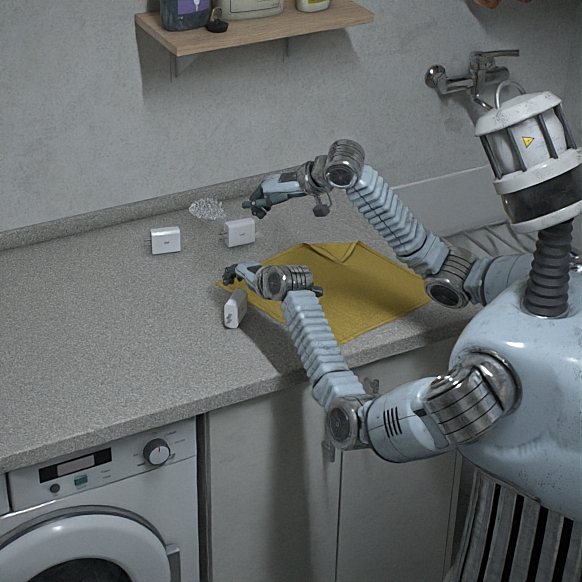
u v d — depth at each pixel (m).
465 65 3.216
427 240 2.401
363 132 3.162
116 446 2.387
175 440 2.451
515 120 1.892
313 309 2.326
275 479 2.611
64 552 2.395
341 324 2.589
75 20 2.658
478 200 3.444
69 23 2.655
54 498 2.375
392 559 2.922
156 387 2.397
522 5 3.212
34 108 2.708
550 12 3.267
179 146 2.926
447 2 3.096
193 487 2.539
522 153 1.916
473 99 3.179
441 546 2.987
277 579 2.763
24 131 2.723
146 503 2.498
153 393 2.381
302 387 2.523
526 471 2.030
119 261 2.785
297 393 2.524
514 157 1.924
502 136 1.927
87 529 2.399
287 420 2.547
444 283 2.397
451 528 2.973
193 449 2.484
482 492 2.167
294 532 2.716
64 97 2.729
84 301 2.645
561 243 1.973
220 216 2.856
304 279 2.360
